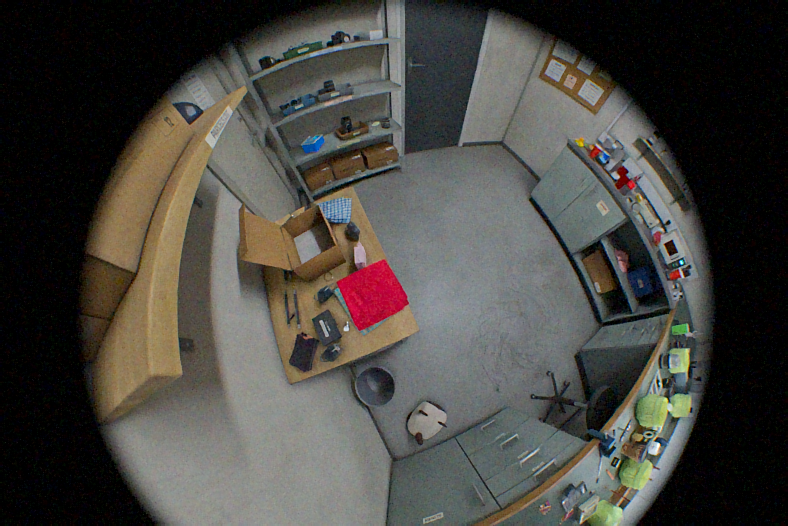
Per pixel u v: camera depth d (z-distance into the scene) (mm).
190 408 180
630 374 677
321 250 578
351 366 1292
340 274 581
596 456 356
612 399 649
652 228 578
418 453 1051
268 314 558
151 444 87
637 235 792
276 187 992
